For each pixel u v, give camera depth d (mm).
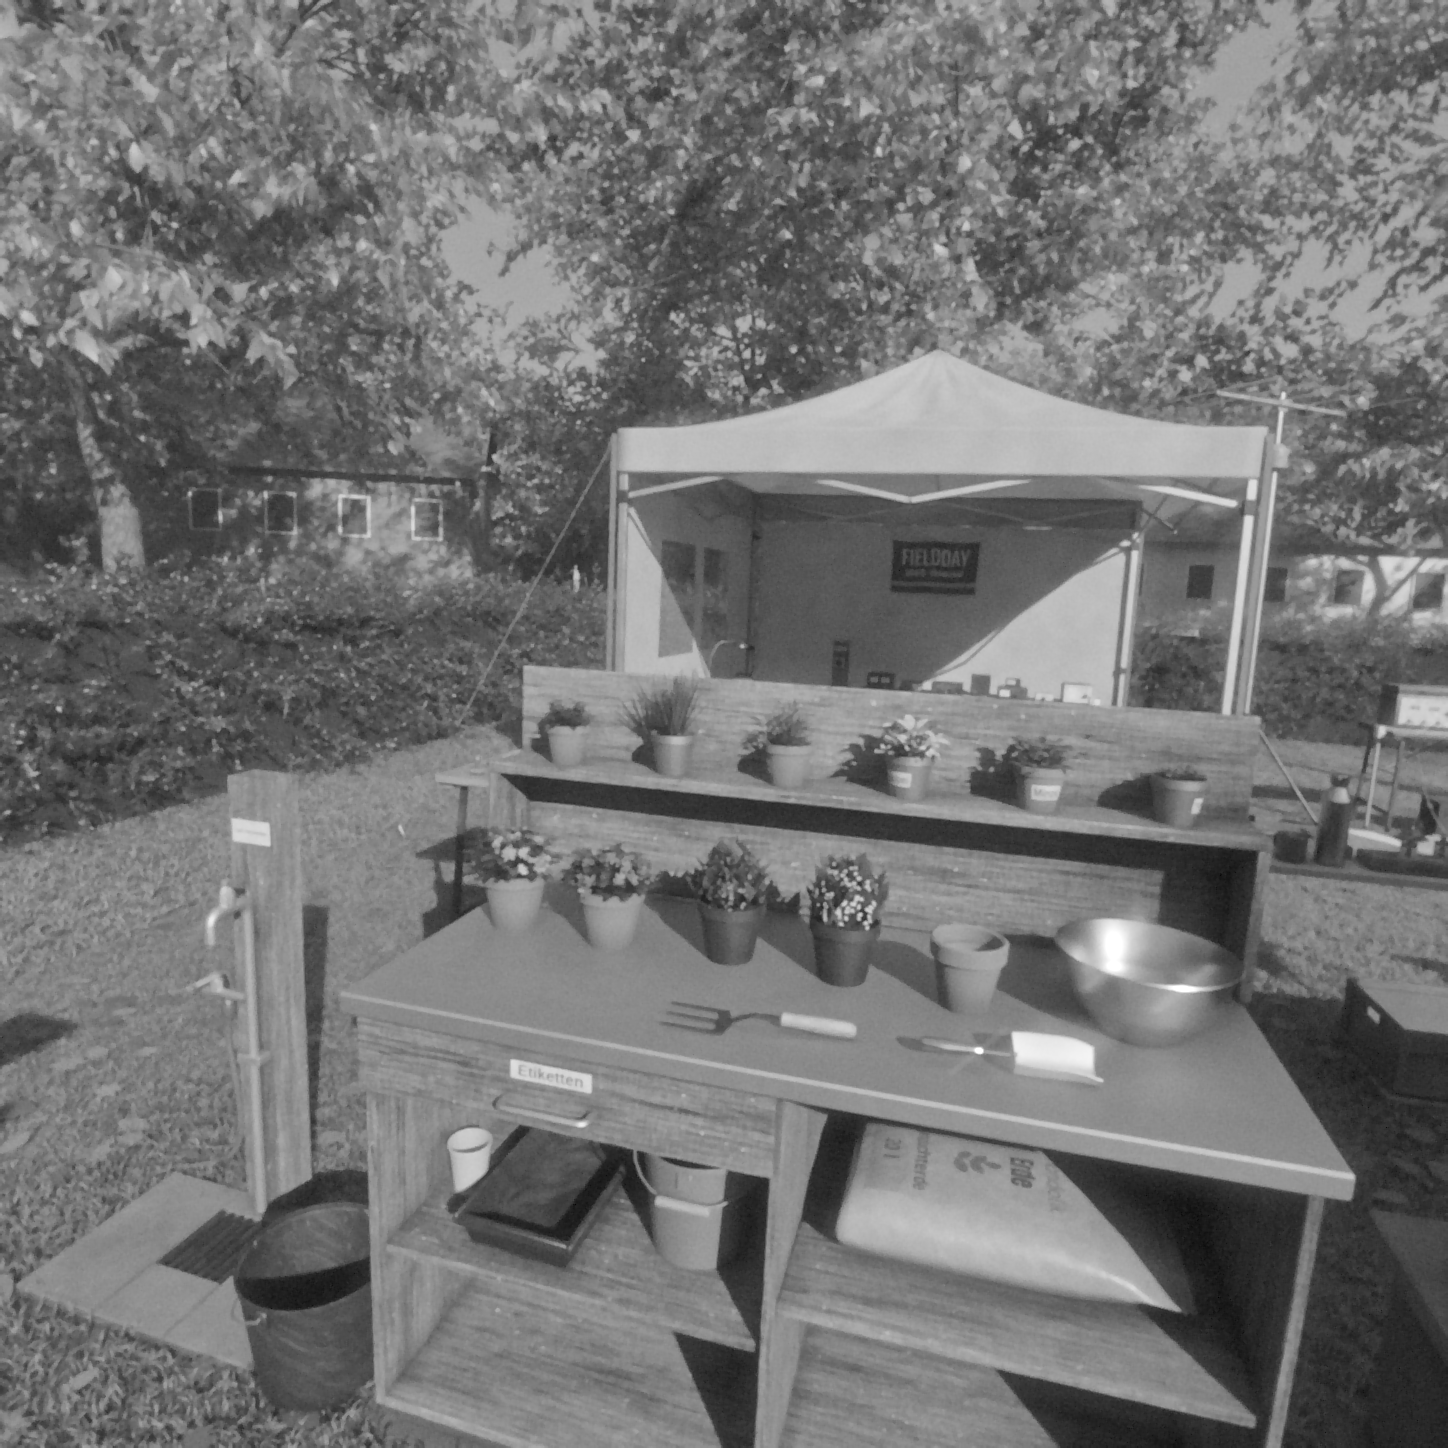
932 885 1707
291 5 8050
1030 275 12139
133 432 24928
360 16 10339
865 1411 1524
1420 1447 1419
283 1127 2027
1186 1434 1440
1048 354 15218
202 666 5636
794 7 10430
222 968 3307
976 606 7231
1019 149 18854
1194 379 14351
